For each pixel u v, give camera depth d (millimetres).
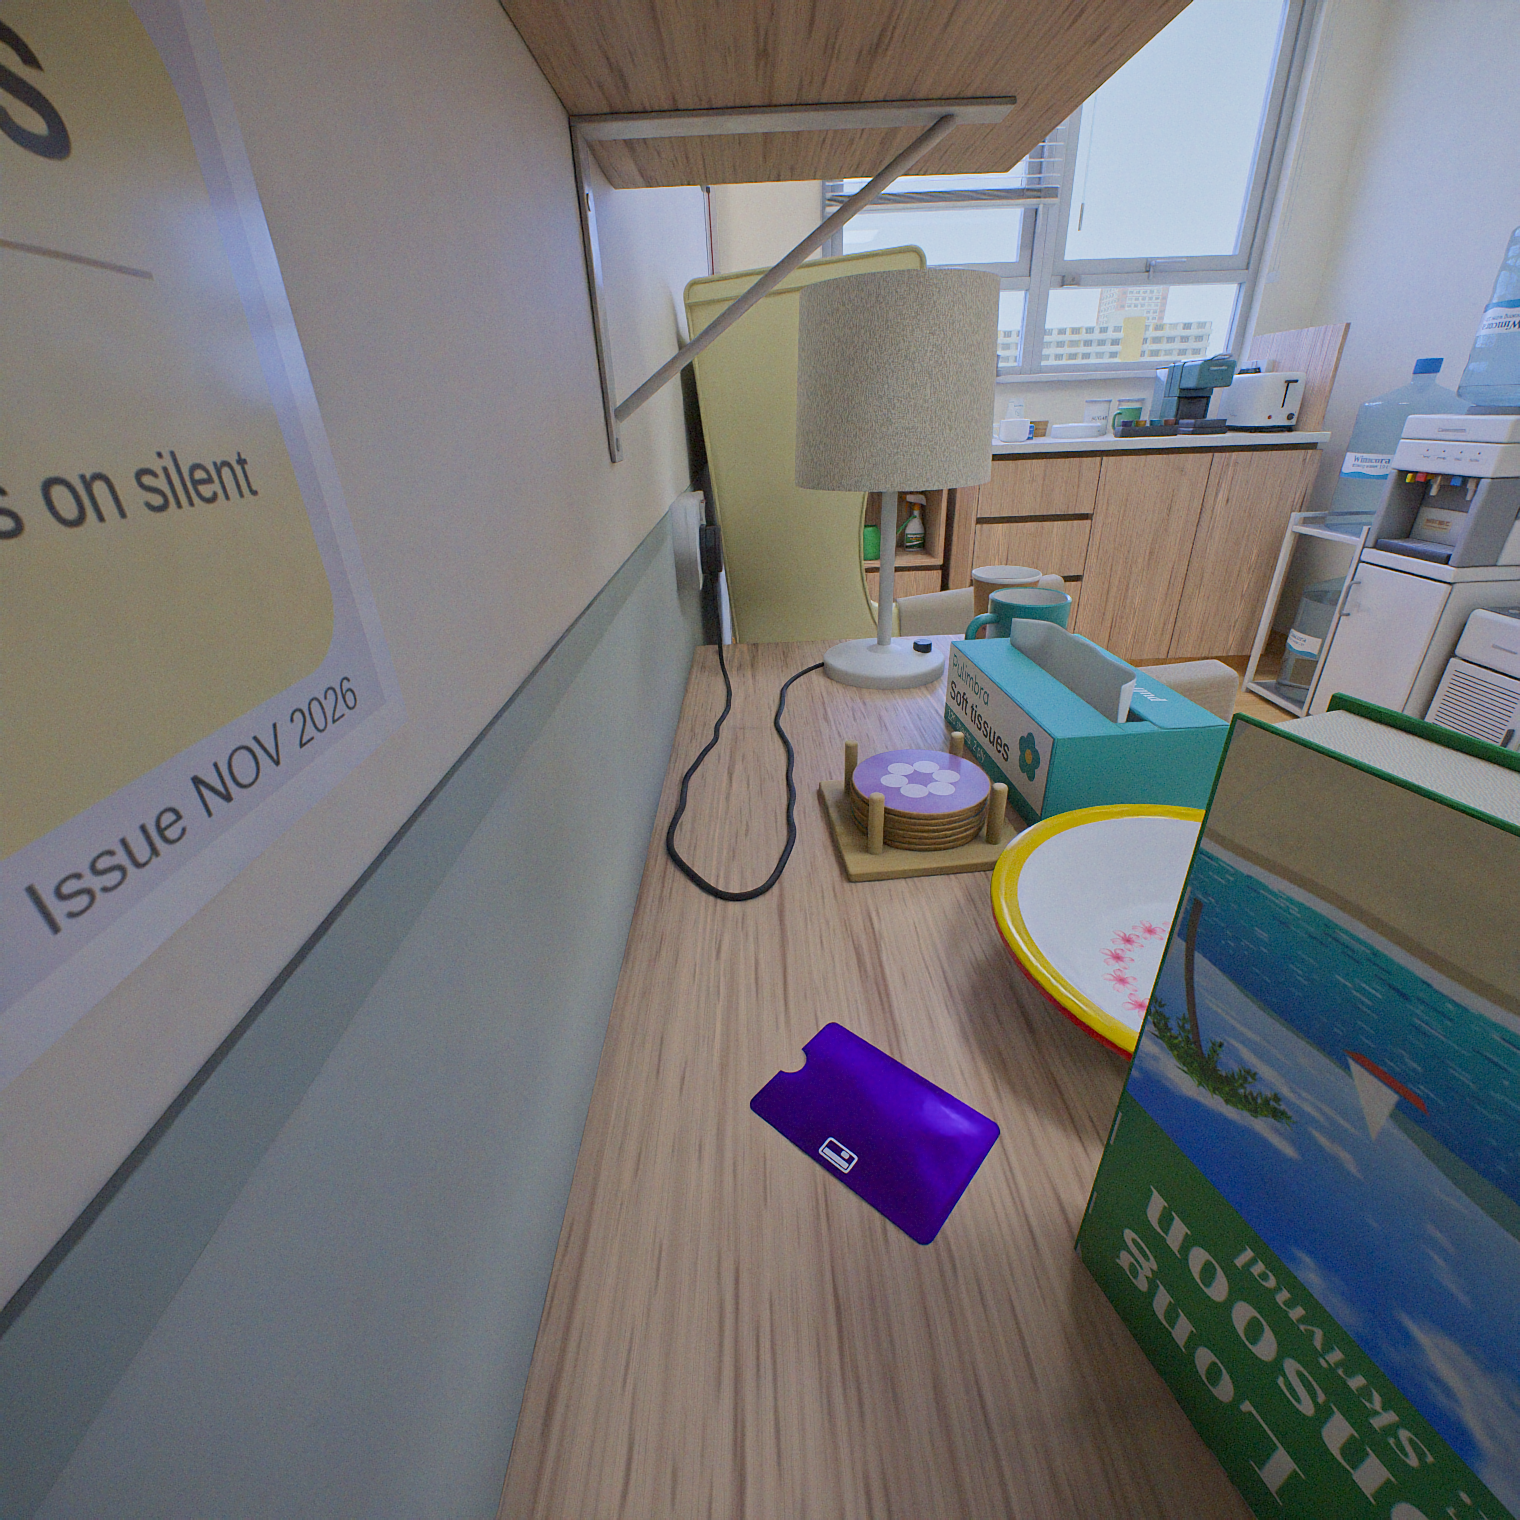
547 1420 208
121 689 90
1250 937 155
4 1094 75
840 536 948
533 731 248
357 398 150
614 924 371
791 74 312
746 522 940
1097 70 319
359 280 152
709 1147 286
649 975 376
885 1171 273
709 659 858
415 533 173
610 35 273
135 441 93
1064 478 2382
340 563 140
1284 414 2366
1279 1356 165
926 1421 204
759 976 372
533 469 270
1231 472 2380
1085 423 2468
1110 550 2496
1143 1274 209
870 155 418
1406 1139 129
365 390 153
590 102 331
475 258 219
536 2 248
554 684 276
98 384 88
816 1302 234
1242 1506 184
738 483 916
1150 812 414
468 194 215
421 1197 159
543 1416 209
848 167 437
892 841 458
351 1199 133
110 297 90
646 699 506
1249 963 156
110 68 91
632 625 462
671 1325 229
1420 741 140
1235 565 2527
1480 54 1957
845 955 384
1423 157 2150
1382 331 2335
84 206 87
